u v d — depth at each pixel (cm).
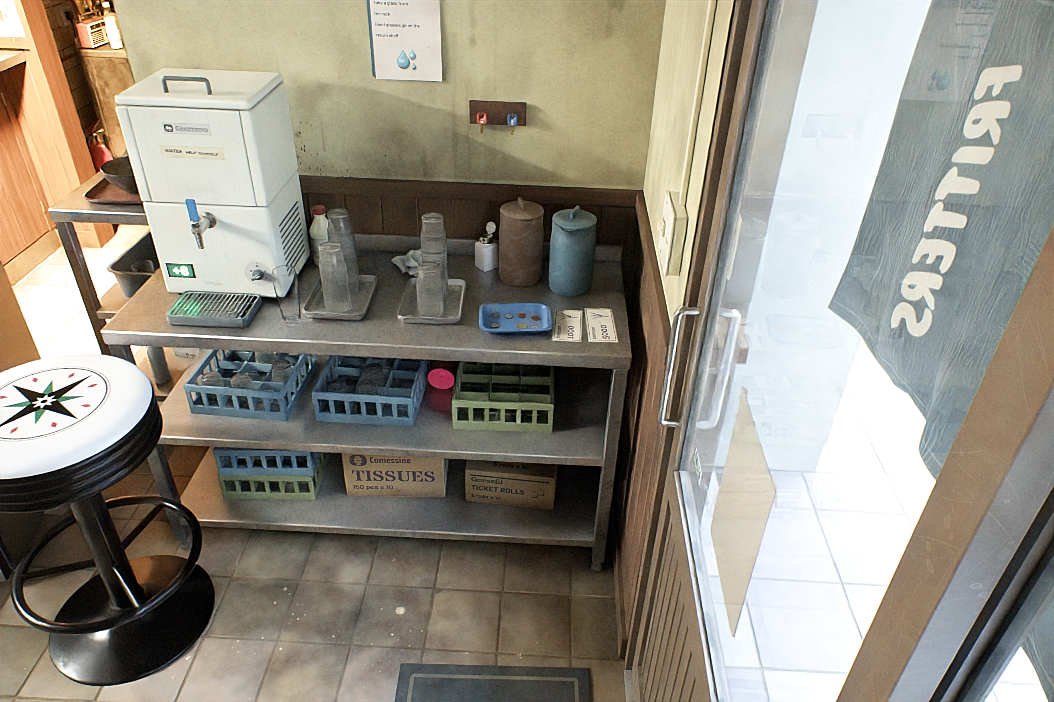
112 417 165.7
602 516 214.8
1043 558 48.9
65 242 234.4
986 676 55.4
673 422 149.5
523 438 208.7
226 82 181.0
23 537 226.9
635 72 193.8
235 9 189.7
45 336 324.1
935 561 51.8
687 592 134.0
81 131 370.1
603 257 222.0
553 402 206.1
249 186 180.5
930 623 52.5
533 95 198.2
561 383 229.9
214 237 188.7
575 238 195.5
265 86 179.8
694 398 142.3
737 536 109.7
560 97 198.2
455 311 196.4
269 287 196.1
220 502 229.3
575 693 196.2
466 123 203.2
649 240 185.5
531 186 211.4
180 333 185.9
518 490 227.4
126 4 190.3
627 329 192.8
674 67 165.7
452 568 228.7
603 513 214.1
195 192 182.0
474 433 209.9
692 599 129.5
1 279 227.6
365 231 222.6
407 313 194.9
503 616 215.3
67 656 199.7
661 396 146.2
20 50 337.8
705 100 129.4
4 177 348.2
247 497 230.2
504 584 224.6
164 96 170.7
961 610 51.6
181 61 197.5
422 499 232.6
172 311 190.2
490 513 228.6
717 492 121.1
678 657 143.4
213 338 185.4
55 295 351.8
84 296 245.3
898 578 56.9
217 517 224.4
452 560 231.2
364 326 190.7
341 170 212.4
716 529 120.6
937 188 88.0
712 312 131.0
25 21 329.1
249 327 188.9
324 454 243.5
